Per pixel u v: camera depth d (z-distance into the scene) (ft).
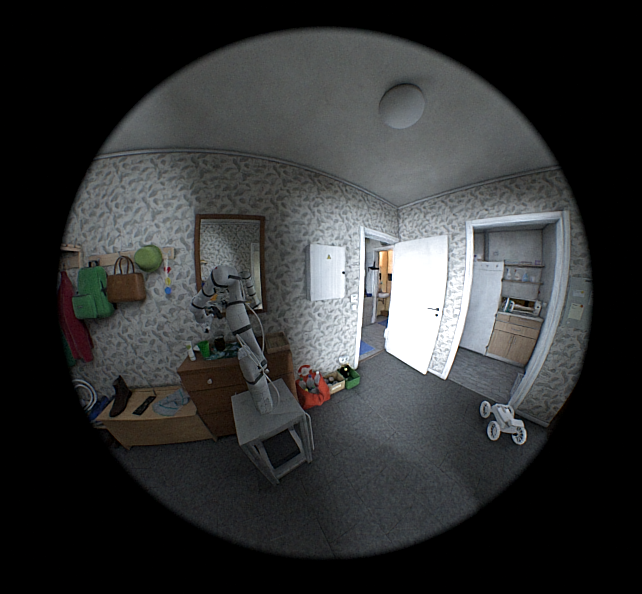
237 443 2.248
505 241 4.499
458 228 3.661
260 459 1.231
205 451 1.760
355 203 4.556
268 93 1.103
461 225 3.539
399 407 3.522
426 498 0.931
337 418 3.385
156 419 1.326
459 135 1.426
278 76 0.834
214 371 2.114
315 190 3.732
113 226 1.215
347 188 4.286
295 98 1.280
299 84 1.018
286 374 2.945
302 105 1.440
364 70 0.753
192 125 1.227
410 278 5.591
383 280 13.439
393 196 4.896
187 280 2.481
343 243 4.545
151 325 2.054
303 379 4.419
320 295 3.917
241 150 2.368
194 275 2.557
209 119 1.264
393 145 2.323
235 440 2.315
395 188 4.287
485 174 2.124
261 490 1.299
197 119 1.154
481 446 1.433
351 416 3.433
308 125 1.937
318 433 2.882
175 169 1.747
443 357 4.469
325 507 1.102
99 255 1.090
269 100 1.244
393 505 0.988
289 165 3.177
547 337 1.356
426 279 4.854
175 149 1.551
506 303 4.066
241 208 2.851
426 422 2.738
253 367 1.480
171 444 1.522
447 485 1.010
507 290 4.722
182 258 2.345
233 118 1.433
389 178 3.746
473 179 2.541
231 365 2.256
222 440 2.204
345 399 4.145
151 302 2.032
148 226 1.747
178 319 2.440
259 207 3.069
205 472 1.294
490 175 2.060
